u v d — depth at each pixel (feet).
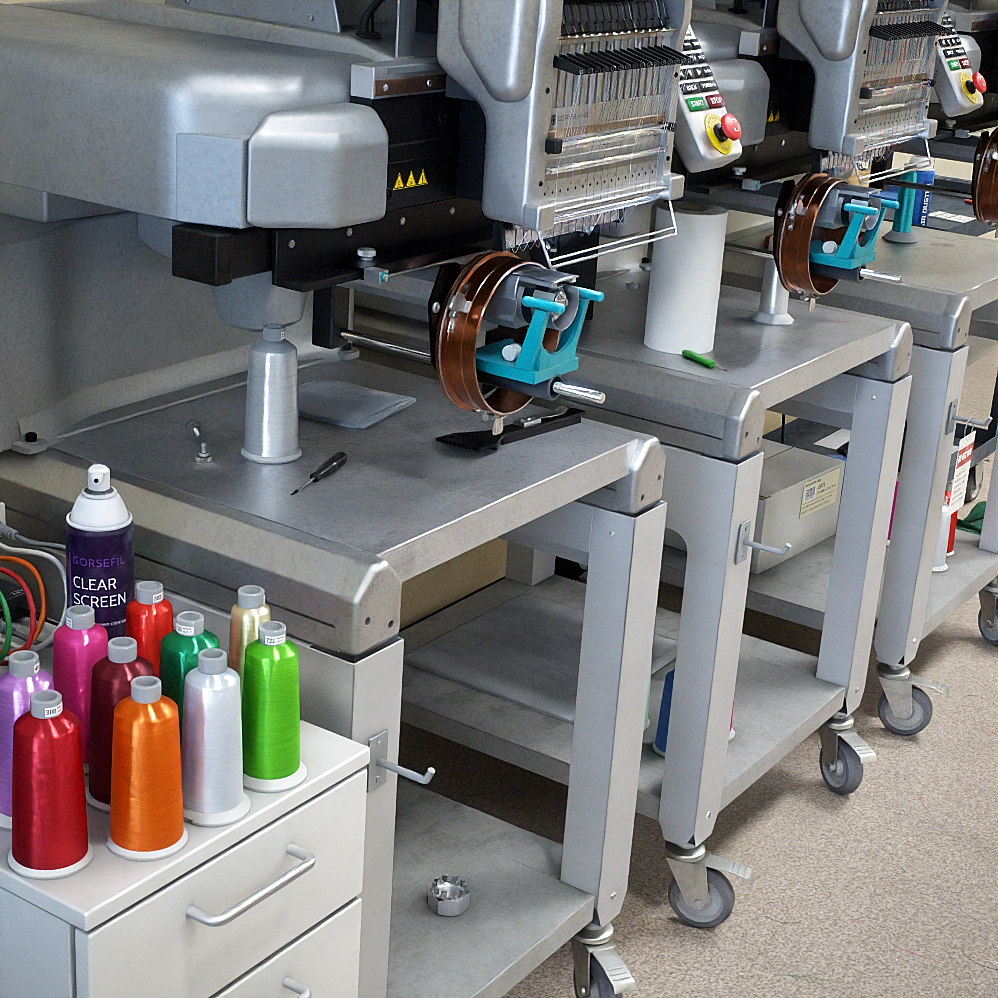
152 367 6.897
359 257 5.651
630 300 9.031
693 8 7.807
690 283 7.958
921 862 9.192
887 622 10.276
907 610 10.182
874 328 8.799
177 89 5.074
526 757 8.686
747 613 12.158
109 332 6.654
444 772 9.769
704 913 8.455
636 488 6.829
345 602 5.440
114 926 4.552
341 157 5.146
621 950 8.269
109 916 4.525
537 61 5.301
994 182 10.002
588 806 7.362
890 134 7.743
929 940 8.513
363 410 6.872
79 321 6.496
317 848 5.263
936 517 10.120
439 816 7.987
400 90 5.437
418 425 6.818
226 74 5.120
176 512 5.860
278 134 5.081
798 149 8.319
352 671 5.471
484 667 9.453
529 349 5.842
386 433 6.698
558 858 7.715
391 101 5.437
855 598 9.389
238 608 5.229
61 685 5.032
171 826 4.711
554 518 7.078
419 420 6.879
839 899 8.806
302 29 5.729
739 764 8.640
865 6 7.207
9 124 5.485
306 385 7.134
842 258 7.976
